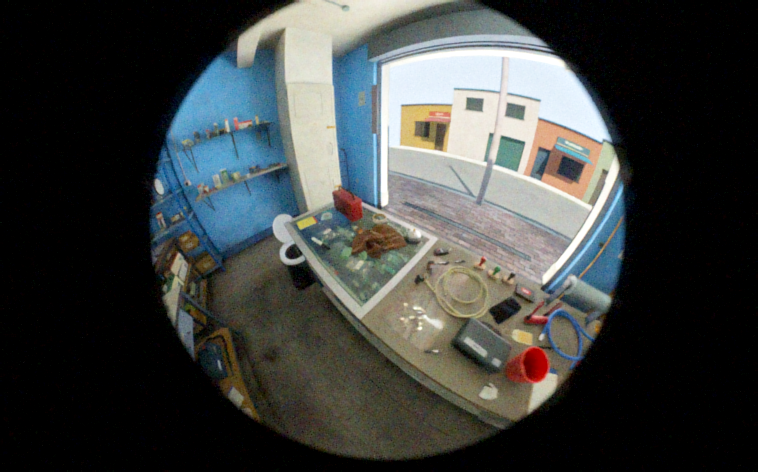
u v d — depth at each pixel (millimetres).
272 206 1997
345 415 511
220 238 1425
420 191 3629
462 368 277
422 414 527
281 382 613
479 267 572
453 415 486
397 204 3019
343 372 789
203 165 972
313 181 1846
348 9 554
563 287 322
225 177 1243
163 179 555
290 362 771
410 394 664
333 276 589
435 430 410
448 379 258
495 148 2349
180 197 813
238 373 453
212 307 913
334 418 479
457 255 656
